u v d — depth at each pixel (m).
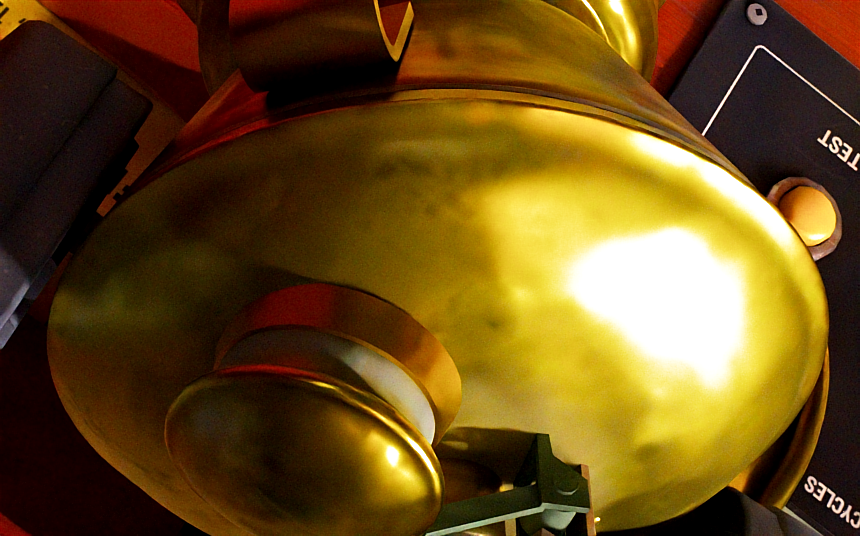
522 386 0.101
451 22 0.107
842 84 0.423
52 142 0.105
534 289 0.097
